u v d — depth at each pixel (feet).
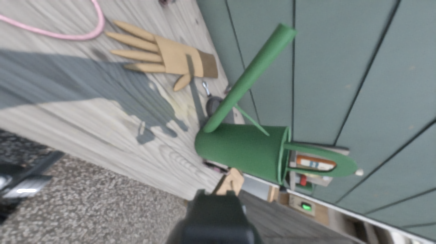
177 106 0.872
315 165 1.438
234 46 1.090
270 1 0.765
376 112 0.956
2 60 0.360
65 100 0.461
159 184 0.802
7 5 0.360
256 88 1.320
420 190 1.340
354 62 0.798
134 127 0.658
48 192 2.055
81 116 0.497
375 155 1.267
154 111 0.740
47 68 0.424
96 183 2.540
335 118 1.162
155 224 3.699
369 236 7.697
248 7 0.834
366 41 0.706
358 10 0.637
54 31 0.430
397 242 3.830
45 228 2.056
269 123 1.668
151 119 0.729
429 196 1.335
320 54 0.846
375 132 1.081
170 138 0.845
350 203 2.356
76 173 2.299
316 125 1.325
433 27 0.573
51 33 0.414
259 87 1.293
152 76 0.715
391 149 1.136
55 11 0.428
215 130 0.953
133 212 3.167
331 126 1.249
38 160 1.953
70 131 0.476
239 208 0.190
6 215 1.622
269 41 0.276
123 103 0.610
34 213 1.959
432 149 0.969
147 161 0.728
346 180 1.845
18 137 1.800
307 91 1.084
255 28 0.908
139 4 0.634
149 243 3.585
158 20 0.719
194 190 1.084
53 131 0.444
